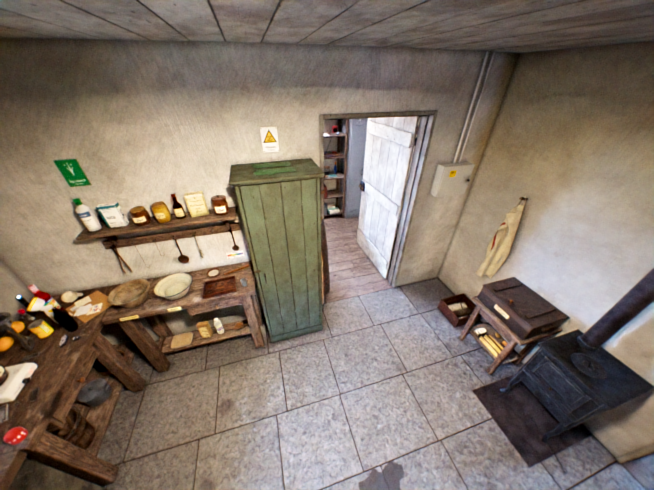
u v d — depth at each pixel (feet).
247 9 2.408
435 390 6.773
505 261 7.420
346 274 10.859
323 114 5.565
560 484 5.140
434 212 8.366
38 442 3.721
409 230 8.516
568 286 5.896
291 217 5.541
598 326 5.026
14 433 3.528
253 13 2.554
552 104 5.597
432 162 7.173
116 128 4.647
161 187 5.469
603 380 4.719
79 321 5.441
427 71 5.679
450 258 9.715
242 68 4.682
